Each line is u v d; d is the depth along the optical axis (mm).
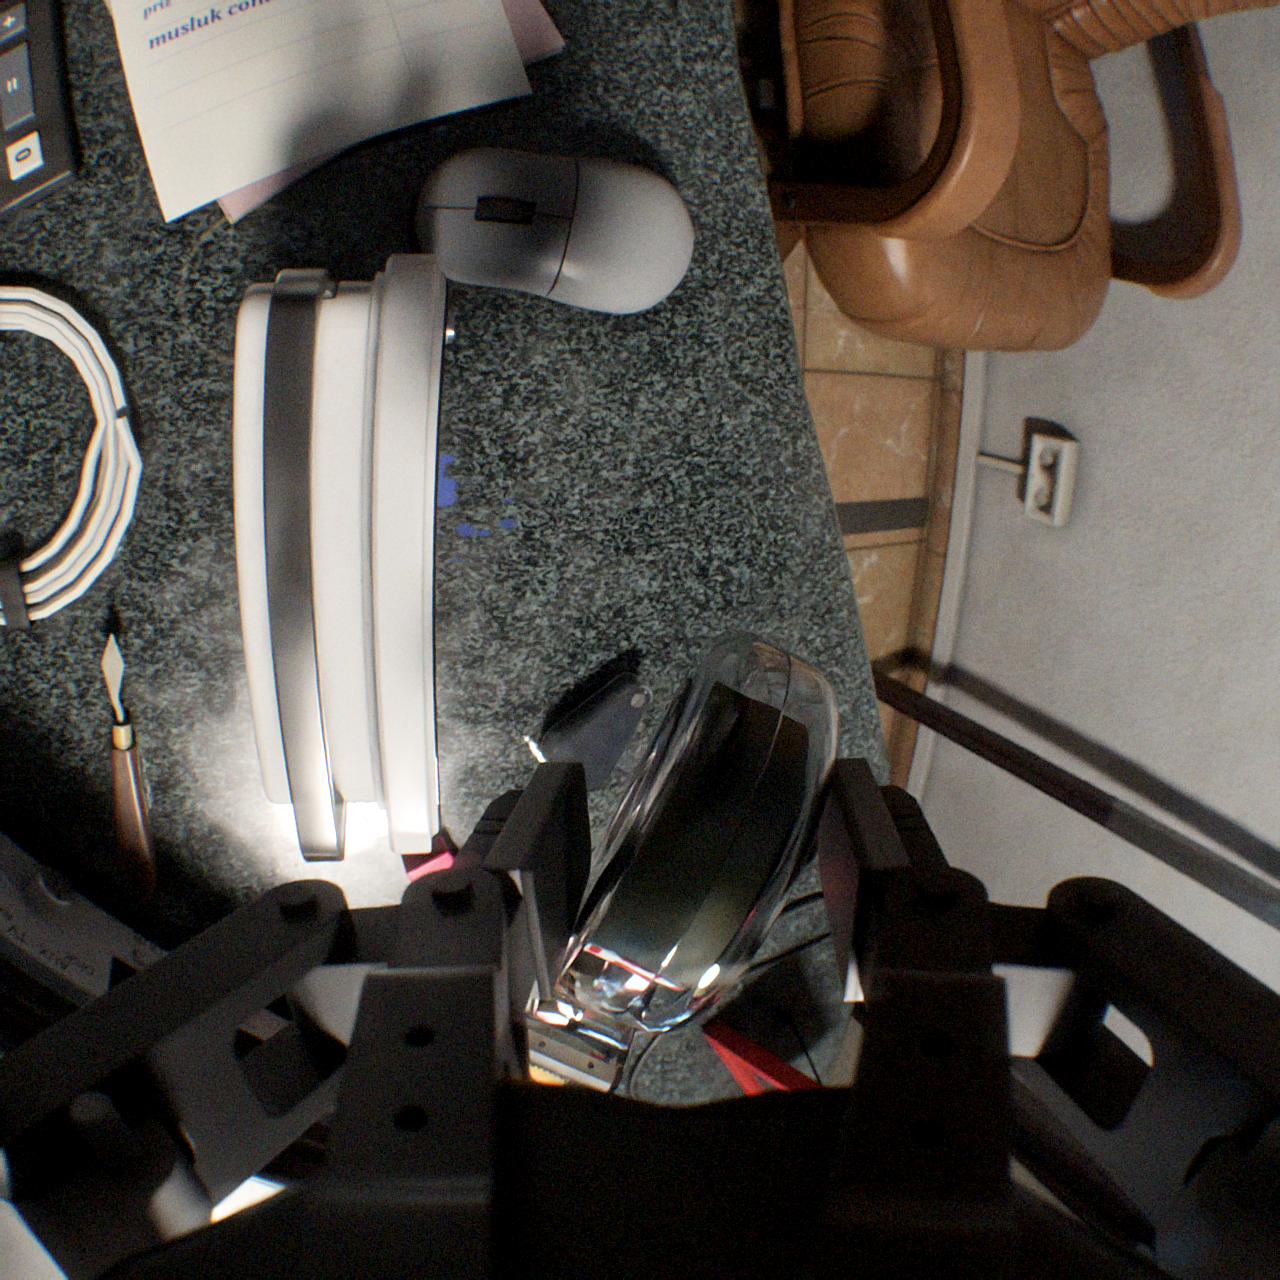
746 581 372
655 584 348
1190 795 974
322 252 232
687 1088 527
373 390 167
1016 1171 1275
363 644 191
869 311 753
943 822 1547
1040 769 1122
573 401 299
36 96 142
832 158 663
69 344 191
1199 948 56
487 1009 55
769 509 363
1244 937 861
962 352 1278
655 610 353
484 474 294
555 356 289
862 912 85
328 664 190
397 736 180
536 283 249
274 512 143
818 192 623
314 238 229
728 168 289
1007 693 1340
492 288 267
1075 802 1063
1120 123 822
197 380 228
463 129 236
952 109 450
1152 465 972
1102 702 1134
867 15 554
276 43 183
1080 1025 65
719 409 331
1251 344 757
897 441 1344
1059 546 1178
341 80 201
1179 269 753
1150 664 1034
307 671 158
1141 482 998
